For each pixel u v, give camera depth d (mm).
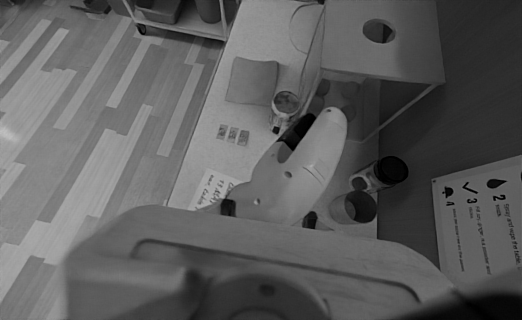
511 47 305
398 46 365
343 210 418
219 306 84
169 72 1757
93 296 79
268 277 78
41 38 1866
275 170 171
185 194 511
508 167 267
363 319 79
